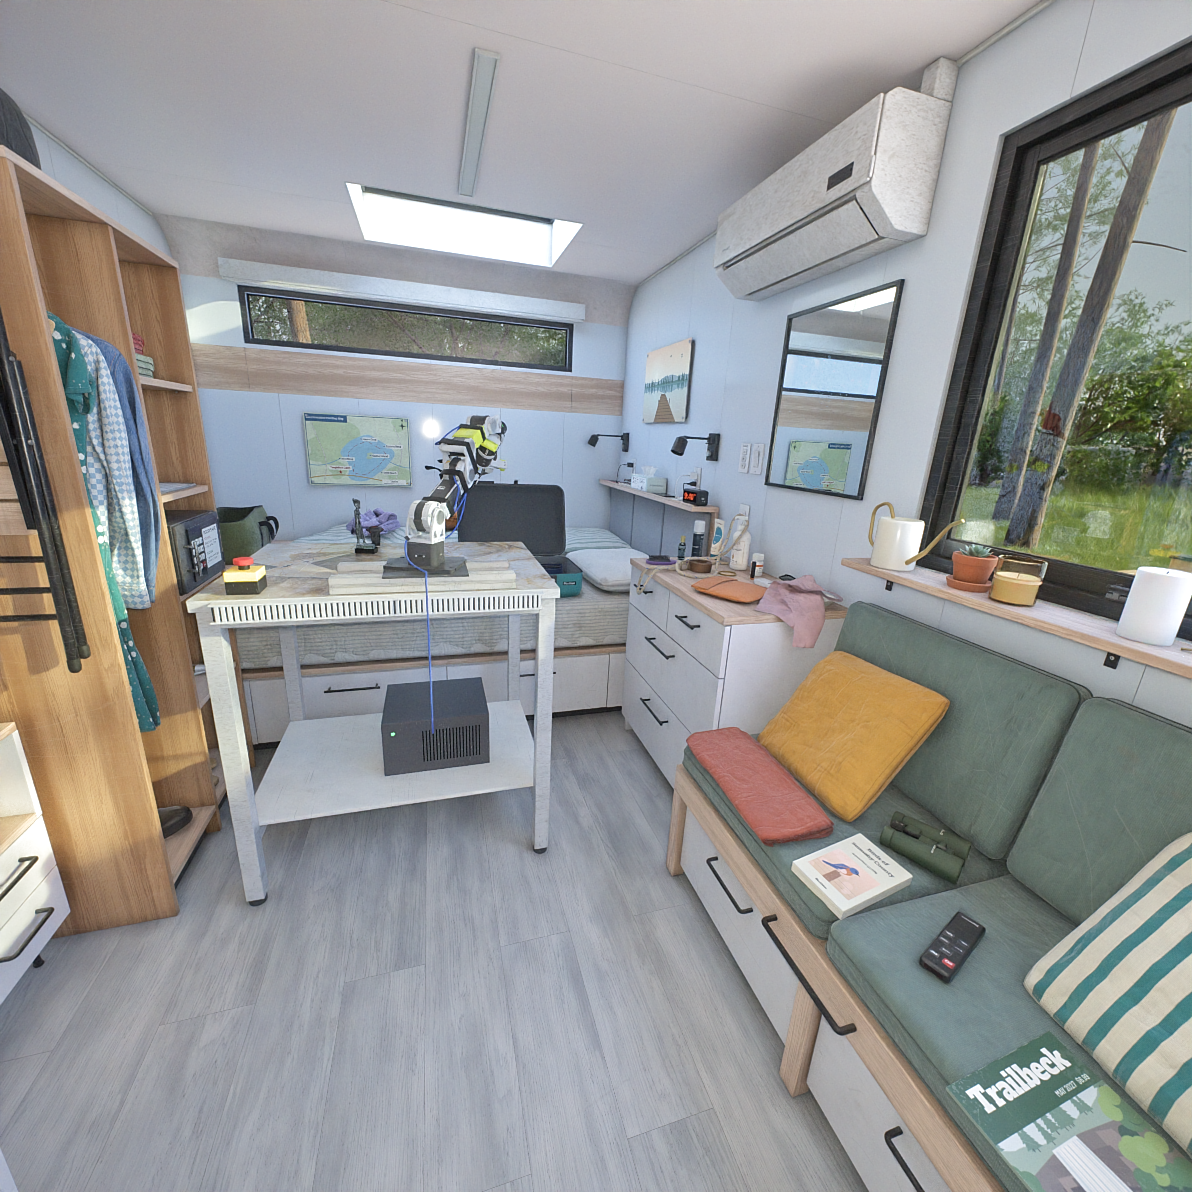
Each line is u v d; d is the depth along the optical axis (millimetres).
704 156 1694
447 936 1369
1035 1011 801
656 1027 1181
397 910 1436
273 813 1442
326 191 2087
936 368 1319
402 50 1289
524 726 1937
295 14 1193
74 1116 982
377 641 2064
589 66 1311
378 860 1599
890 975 851
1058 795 992
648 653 2042
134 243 1331
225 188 2107
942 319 1298
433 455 3212
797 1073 1041
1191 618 914
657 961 1332
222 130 1686
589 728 2388
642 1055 1126
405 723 1588
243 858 1378
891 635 1375
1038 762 1035
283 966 1272
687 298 2554
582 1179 933
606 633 2353
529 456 3380
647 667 2057
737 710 1588
